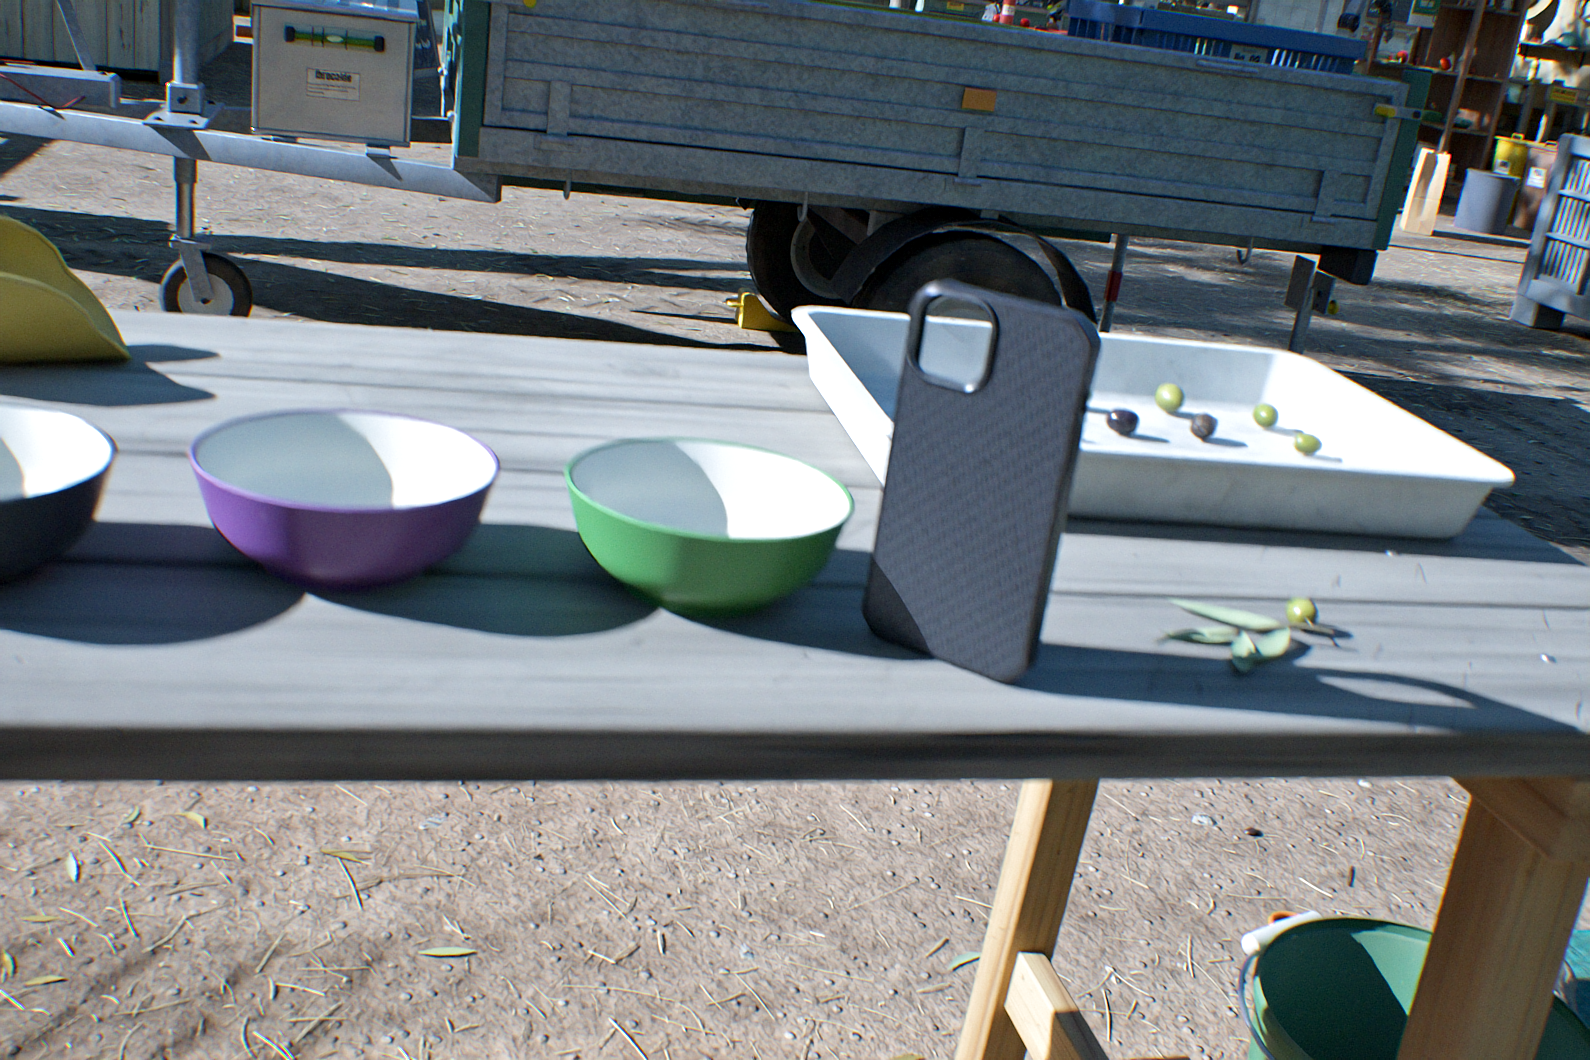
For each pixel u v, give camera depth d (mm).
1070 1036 1179
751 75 2999
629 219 5725
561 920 1666
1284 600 759
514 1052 1462
